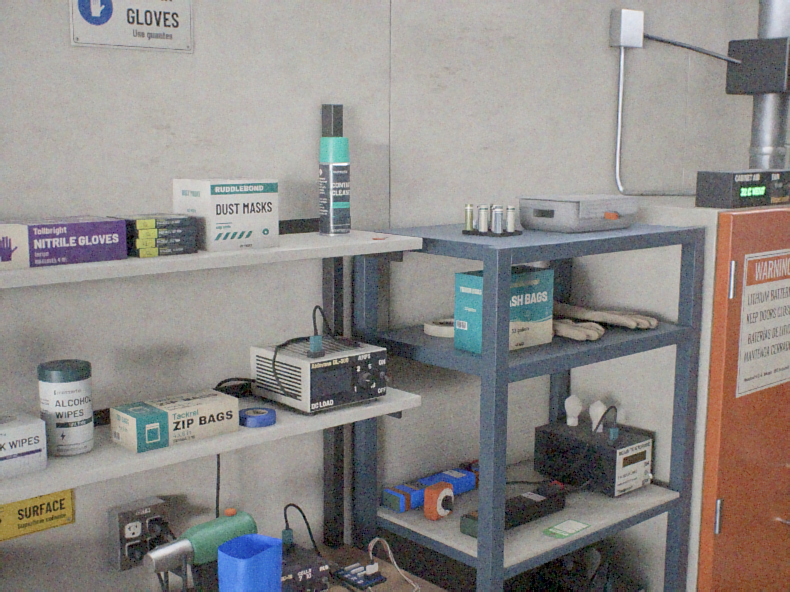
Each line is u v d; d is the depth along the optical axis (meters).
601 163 2.893
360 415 2.021
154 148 1.957
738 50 3.038
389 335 2.351
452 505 2.351
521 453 2.782
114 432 1.791
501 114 2.592
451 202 2.512
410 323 2.470
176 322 2.037
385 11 2.296
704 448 2.573
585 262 2.783
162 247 1.741
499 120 2.590
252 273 2.144
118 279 1.941
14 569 1.875
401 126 2.371
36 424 1.632
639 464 2.547
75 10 1.817
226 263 1.768
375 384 2.058
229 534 1.787
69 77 1.828
